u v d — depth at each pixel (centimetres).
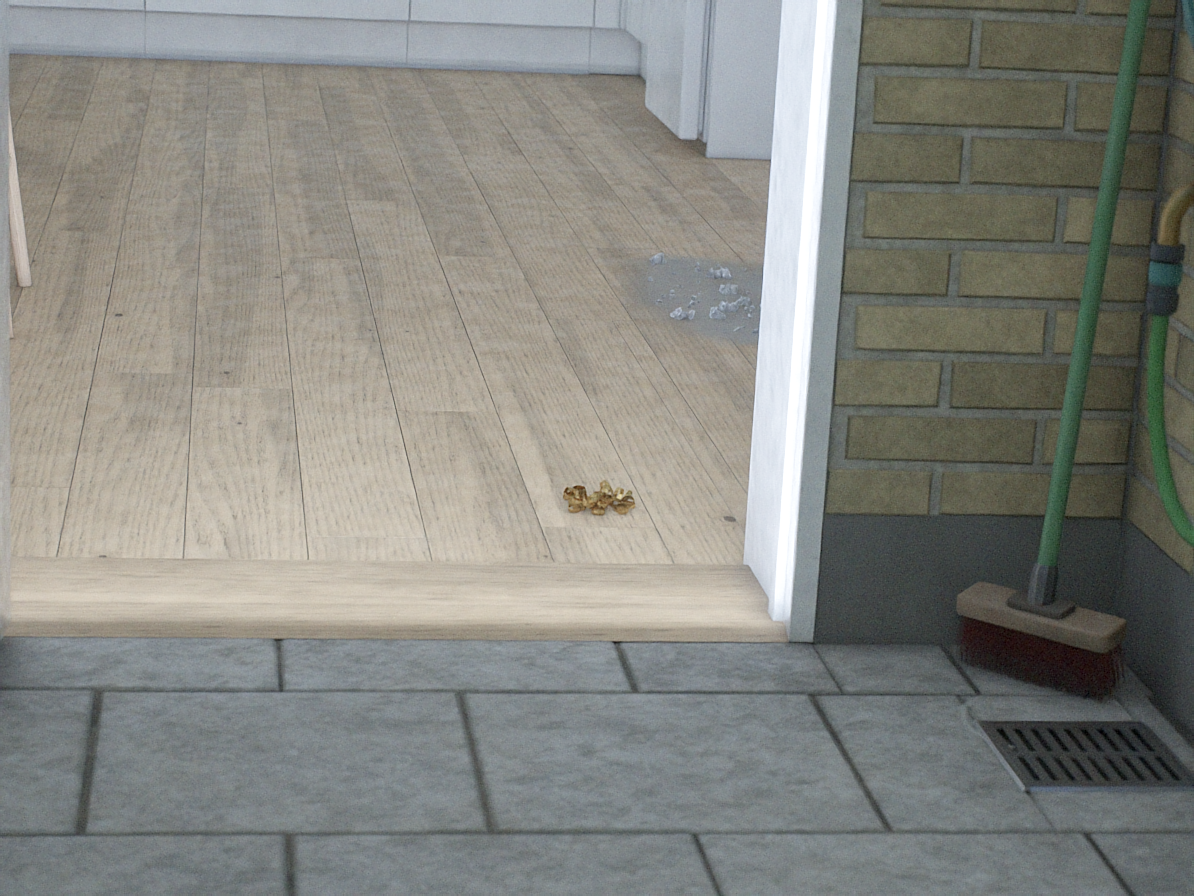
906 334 318.5
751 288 534.0
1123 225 318.4
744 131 695.2
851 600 326.7
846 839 269.1
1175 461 310.8
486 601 332.0
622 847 264.3
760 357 346.9
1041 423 324.0
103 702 295.7
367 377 446.1
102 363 446.1
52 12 824.9
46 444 395.8
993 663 319.5
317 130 706.3
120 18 827.9
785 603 329.2
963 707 308.0
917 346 319.1
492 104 772.1
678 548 362.2
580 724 296.4
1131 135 316.0
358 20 837.1
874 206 314.1
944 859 265.6
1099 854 269.7
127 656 309.9
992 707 308.5
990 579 328.3
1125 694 315.7
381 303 502.8
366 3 829.6
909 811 277.3
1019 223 316.8
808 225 318.0
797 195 326.3
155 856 256.6
